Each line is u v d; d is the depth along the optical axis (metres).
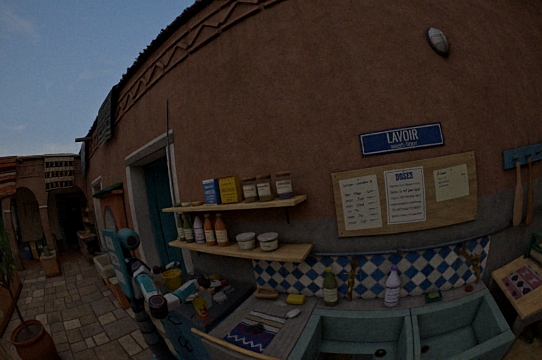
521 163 0.371
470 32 0.450
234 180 1.163
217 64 1.364
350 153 0.951
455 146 0.672
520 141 0.372
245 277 1.337
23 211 2.538
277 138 1.149
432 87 0.702
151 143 1.881
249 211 1.277
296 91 1.071
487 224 0.559
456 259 0.652
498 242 0.491
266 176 1.039
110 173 2.740
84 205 4.935
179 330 1.018
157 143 1.798
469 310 0.437
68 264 3.064
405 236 0.823
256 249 1.118
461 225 0.659
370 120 0.888
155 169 2.589
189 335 0.957
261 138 1.202
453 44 0.568
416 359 0.344
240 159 1.289
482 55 0.451
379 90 0.849
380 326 0.708
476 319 0.360
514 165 0.417
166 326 1.126
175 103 1.638
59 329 0.704
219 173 1.389
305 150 1.070
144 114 1.971
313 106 1.030
